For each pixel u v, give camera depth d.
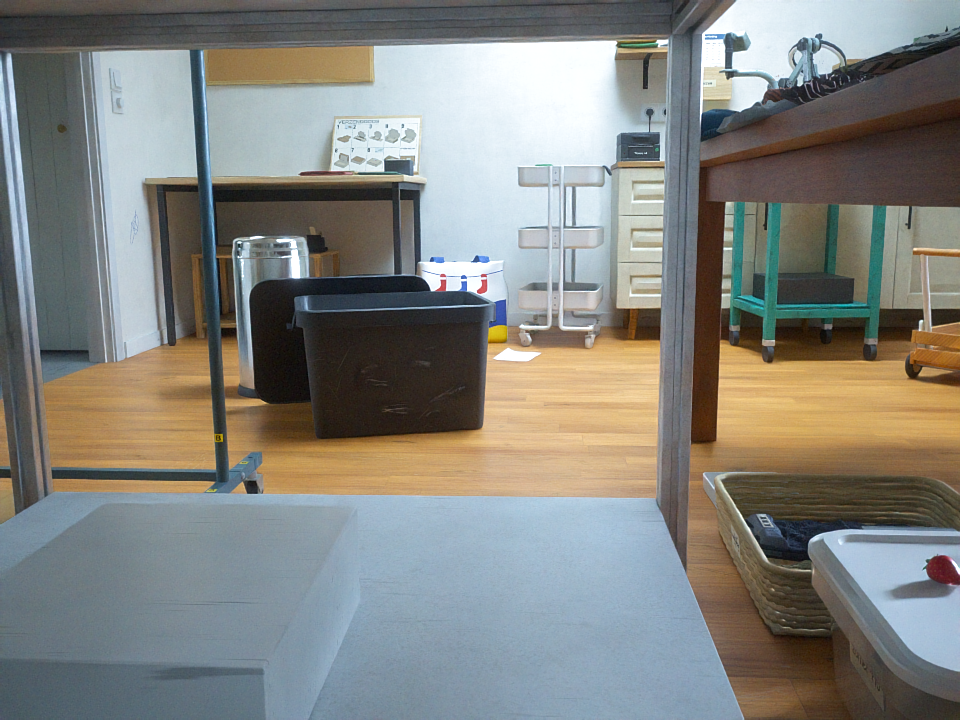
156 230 4.037
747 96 4.277
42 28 1.152
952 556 1.103
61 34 1.159
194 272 4.215
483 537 1.110
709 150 1.762
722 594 1.469
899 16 4.161
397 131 4.353
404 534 1.123
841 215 3.859
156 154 4.033
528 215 4.460
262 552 0.801
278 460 2.251
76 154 3.515
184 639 0.643
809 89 1.183
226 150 4.527
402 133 4.347
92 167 3.518
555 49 4.312
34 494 1.265
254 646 0.632
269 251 2.874
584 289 4.218
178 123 4.268
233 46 1.164
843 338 4.070
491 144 4.415
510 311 4.552
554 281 4.507
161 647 0.632
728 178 1.971
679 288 1.167
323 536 0.837
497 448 2.339
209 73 4.457
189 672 0.611
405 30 1.123
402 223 4.519
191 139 4.423
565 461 2.218
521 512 1.197
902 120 0.880
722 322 4.463
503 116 4.386
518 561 1.036
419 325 2.422
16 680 0.620
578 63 4.314
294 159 4.507
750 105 4.283
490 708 0.738
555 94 4.348
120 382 3.243
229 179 3.847
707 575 1.543
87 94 3.470
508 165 4.426
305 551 0.802
